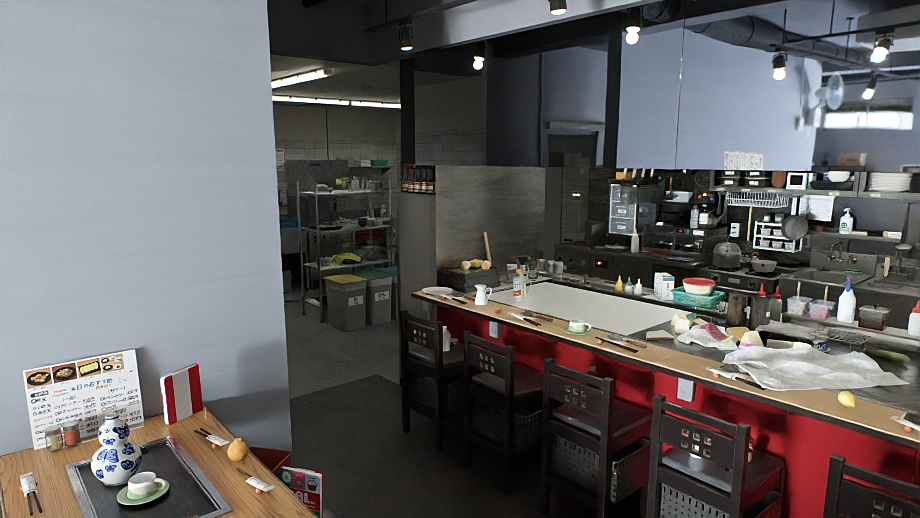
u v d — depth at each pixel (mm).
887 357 2612
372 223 6781
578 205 6587
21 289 2088
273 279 2698
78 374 2223
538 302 3649
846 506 1857
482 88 3430
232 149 2501
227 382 2622
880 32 1960
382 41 4206
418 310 4255
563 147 3028
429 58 3766
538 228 4669
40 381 2147
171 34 2291
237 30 2449
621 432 2630
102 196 2212
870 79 1996
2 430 2107
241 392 2671
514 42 3199
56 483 1927
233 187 2525
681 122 2527
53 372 2172
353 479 3234
